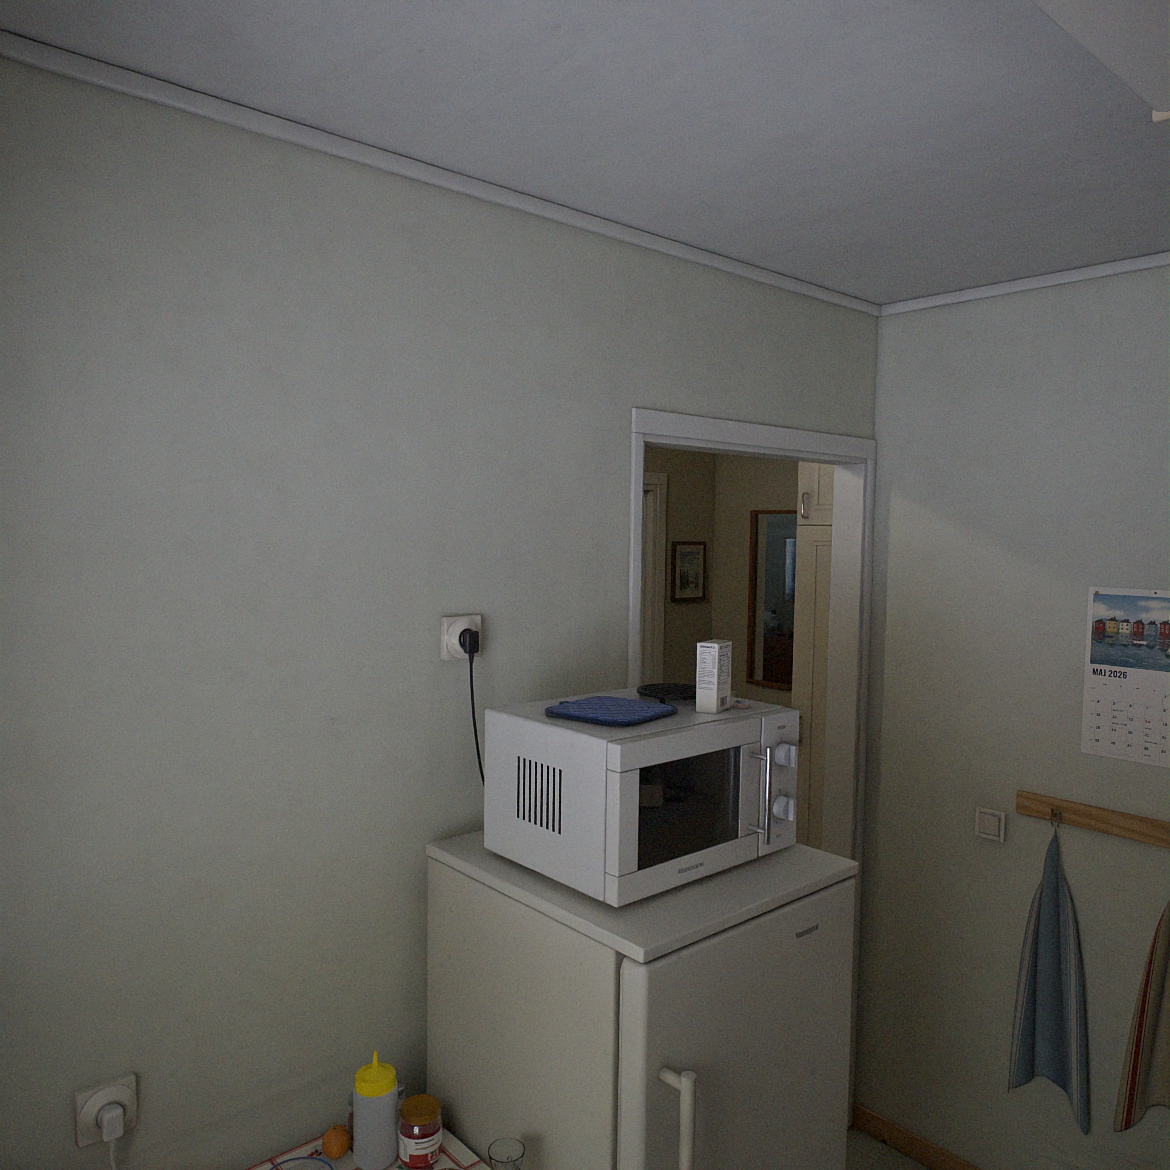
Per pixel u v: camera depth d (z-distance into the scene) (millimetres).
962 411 2568
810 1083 1631
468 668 1856
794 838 1734
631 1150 1362
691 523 4701
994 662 2525
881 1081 2827
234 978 1576
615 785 1428
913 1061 2745
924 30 1236
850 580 2792
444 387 1781
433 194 1740
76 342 1363
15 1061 1365
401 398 1721
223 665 1533
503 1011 1591
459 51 1308
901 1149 2771
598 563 2070
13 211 1301
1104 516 2306
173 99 1414
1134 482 2254
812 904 1602
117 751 1433
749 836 1644
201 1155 1557
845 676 2816
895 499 2728
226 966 1566
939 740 2651
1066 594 2380
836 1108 1692
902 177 1748
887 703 2770
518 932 1552
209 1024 1553
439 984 1743
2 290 1298
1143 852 2266
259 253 1532
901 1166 2714
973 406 2545
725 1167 1484
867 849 2837
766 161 1681
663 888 1503
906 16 1203
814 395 2565
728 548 4751
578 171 1741
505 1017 1588
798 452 2530
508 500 1897
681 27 1237
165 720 1477
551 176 1768
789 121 1516
